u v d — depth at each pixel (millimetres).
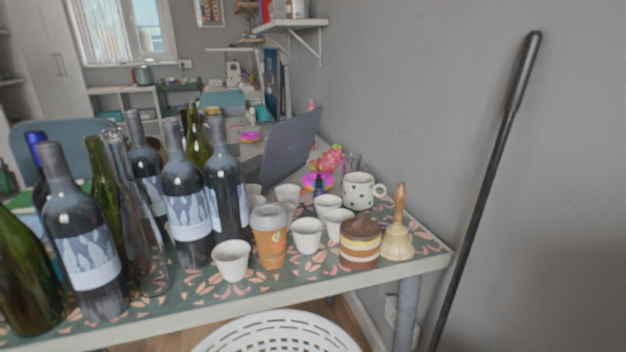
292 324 780
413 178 850
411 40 775
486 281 639
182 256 628
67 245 455
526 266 542
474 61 593
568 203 458
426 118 760
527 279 543
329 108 1442
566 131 447
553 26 444
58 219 441
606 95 393
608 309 422
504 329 608
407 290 769
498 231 592
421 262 663
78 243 460
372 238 613
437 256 673
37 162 511
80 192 469
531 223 522
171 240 746
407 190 888
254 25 3579
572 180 448
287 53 2035
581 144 430
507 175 556
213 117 571
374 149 1054
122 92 3581
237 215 632
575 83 427
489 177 535
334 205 816
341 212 748
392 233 662
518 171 533
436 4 671
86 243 466
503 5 517
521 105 511
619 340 413
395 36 840
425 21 714
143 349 1315
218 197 608
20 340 490
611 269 413
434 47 697
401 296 789
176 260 675
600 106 401
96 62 3764
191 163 591
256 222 594
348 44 1142
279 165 985
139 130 650
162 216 709
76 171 1176
